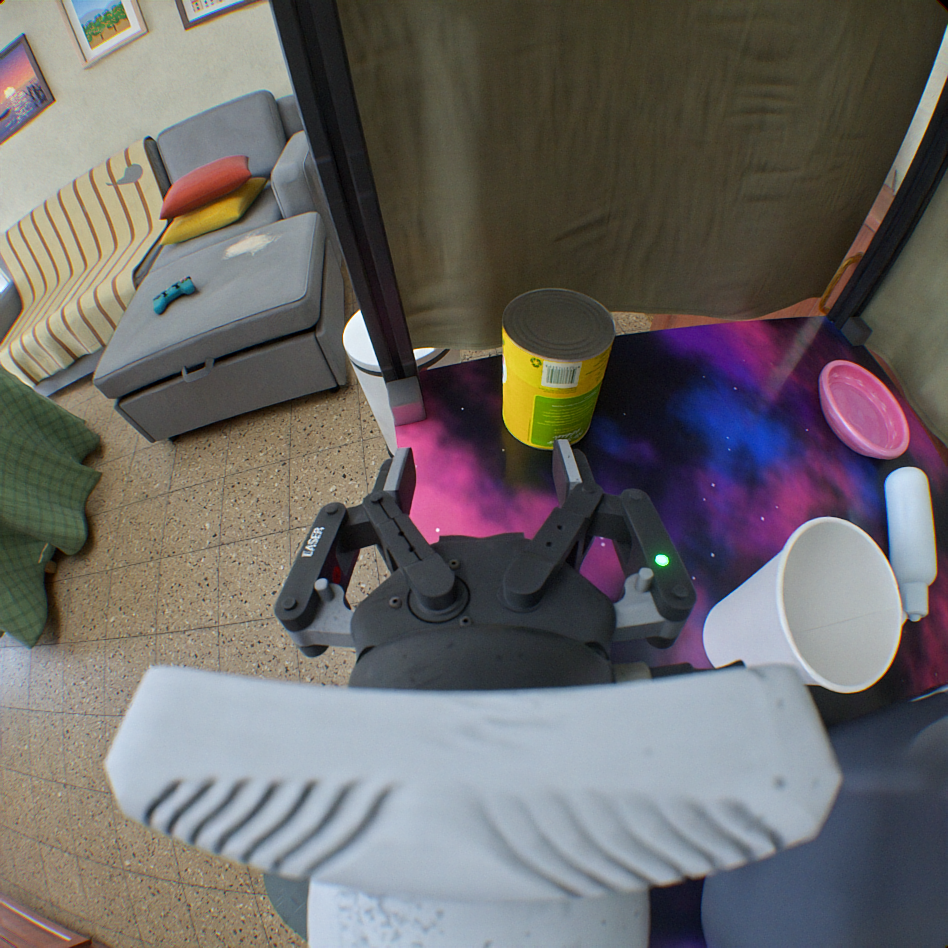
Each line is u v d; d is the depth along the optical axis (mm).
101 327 1313
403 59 163
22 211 1194
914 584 205
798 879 81
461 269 304
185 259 1183
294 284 979
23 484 865
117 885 551
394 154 222
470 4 132
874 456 278
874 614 149
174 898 567
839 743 132
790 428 319
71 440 1177
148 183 1297
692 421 329
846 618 170
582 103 201
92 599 1015
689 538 278
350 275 242
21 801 620
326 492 1159
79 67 775
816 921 57
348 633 121
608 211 293
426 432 340
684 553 273
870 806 76
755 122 207
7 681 842
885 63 119
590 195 272
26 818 591
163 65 1002
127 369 933
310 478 1186
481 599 121
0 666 868
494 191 245
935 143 154
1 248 1123
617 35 159
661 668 103
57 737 769
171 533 1124
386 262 240
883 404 308
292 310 970
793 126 198
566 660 81
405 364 324
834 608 181
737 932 91
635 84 195
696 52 168
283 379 1171
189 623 977
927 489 220
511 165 230
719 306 381
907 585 211
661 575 120
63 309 1184
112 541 1121
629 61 178
